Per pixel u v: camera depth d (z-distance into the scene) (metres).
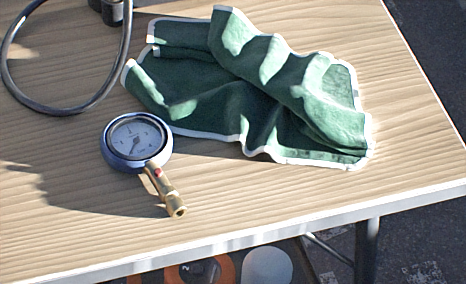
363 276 1.336
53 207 1.132
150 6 1.315
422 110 1.231
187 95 1.227
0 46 1.267
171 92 1.221
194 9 1.315
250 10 1.317
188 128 1.192
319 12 1.319
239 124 1.179
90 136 1.191
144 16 1.305
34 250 1.099
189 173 1.165
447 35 2.403
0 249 1.098
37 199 1.137
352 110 1.198
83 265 1.091
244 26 1.260
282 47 1.256
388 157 1.188
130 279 1.666
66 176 1.157
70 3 1.314
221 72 1.248
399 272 2.025
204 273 1.679
